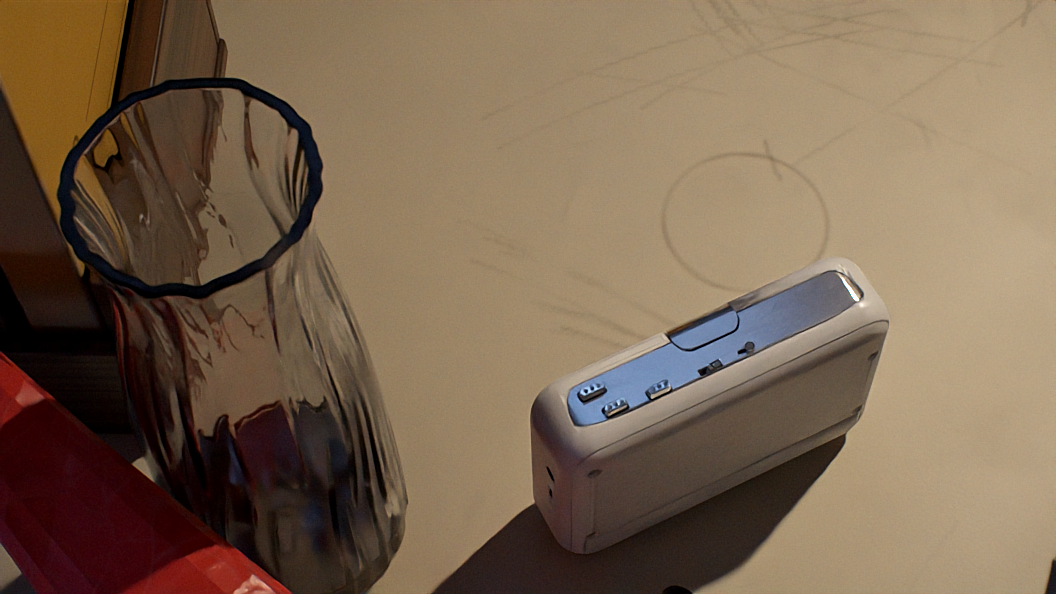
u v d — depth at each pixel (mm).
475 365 671
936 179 708
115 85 625
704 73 734
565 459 567
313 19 750
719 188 707
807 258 691
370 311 682
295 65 739
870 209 701
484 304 683
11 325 604
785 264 690
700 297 683
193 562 528
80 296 594
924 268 688
